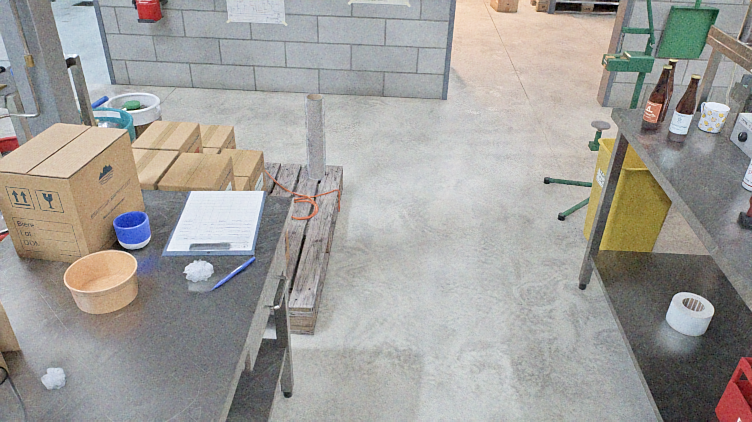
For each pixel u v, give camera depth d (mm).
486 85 4897
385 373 2210
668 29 4150
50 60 1621
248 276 1408
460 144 3918
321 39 4388
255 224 1592
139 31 4417
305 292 2370
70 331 1235
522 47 5857
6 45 1576
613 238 2780
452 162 3693
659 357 2050
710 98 4496
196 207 1655
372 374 2204
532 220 3149
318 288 2582
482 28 6418
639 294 2338
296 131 4011
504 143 3953
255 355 1395
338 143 3873
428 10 4243
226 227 1575
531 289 2657
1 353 1177
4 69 1915
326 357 2269
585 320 2494
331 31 4354
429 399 2113
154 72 4583
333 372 2206
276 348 1961
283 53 4458
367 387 2151
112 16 4366
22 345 1197
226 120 4129
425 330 2412
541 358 2300
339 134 3992
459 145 3905
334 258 2808
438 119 4262
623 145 2278
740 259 1445
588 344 2373
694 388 1936
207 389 1117
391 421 2028
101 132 1493
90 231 1399
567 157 3804
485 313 2511
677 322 2153
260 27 4361
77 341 1211
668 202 2670
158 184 2094
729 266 1435
